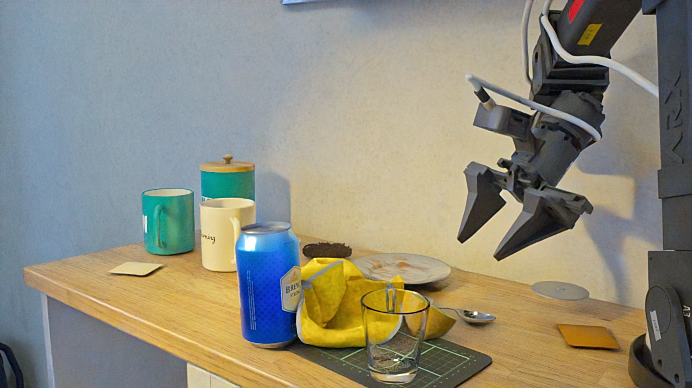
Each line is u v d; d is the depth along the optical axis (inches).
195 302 28.57
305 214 42.90
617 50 28.52
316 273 24.84
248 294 22.98
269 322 22.95
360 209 39.68
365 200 39.31
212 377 23.82
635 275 29.42
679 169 15.38
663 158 16.37
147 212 35.99
